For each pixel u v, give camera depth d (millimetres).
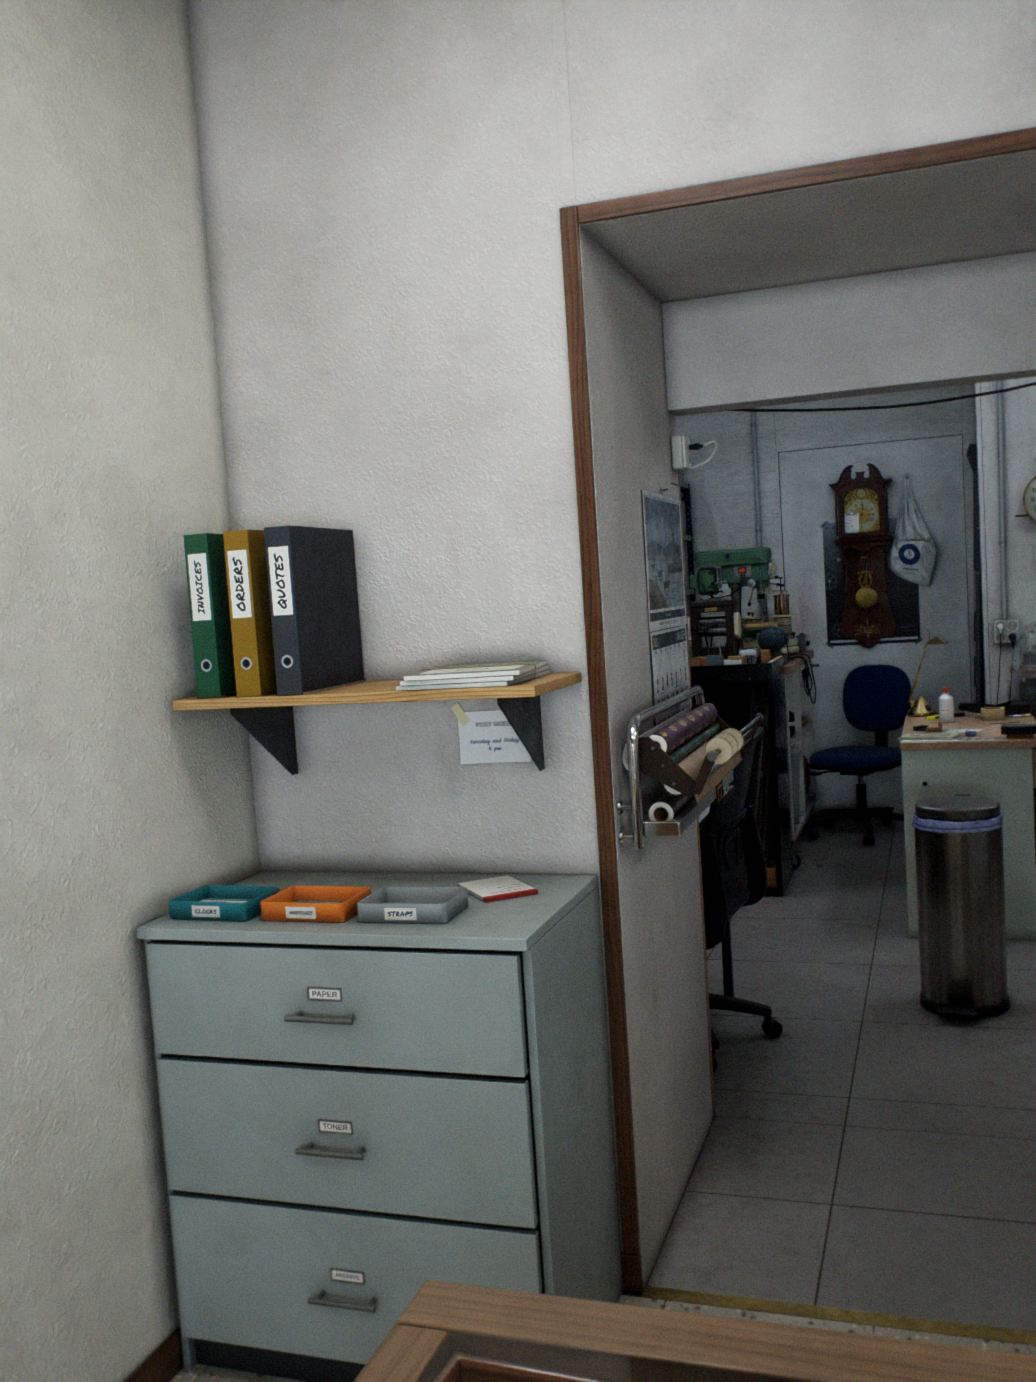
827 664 7213
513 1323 854
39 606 2065
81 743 2154
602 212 2311
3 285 2011
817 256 2679
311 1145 2182
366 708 2579
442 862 2559
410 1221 2143
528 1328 847
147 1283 2275
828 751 6787
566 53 2313
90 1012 2151
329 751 2617
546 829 2480
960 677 6988
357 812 2610
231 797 2599
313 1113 2182
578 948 2302
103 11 2284
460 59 2377
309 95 2482
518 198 2369
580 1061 2289
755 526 7263
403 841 2583
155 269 2409
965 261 2800
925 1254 2580
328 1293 2210
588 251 2391
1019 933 4684
